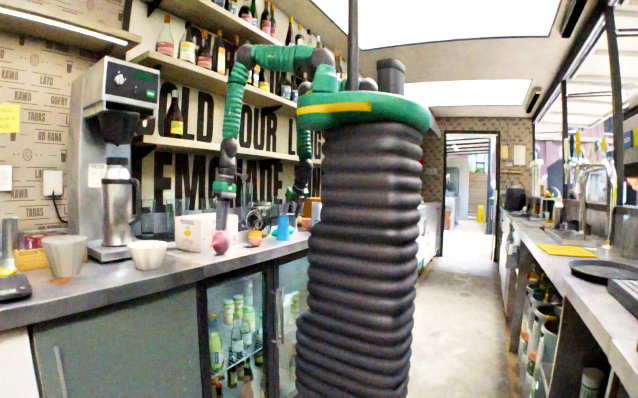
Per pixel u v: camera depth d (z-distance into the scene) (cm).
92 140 106.3
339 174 116.3
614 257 116.0
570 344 91.8
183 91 170.2
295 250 154.7
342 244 118.1
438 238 615.5
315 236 127.5
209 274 106.8
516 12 208.9
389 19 254.0
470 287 417.2
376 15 249.2
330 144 117.8
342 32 283.5
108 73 91.1
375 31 278.8
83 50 116.3
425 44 293.3
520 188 413.5
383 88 115.5
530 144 522.0
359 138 111.4
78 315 68.7
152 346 89.6
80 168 102.6
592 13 175.7
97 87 92.6
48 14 83.6
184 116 172.3
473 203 1351.2
